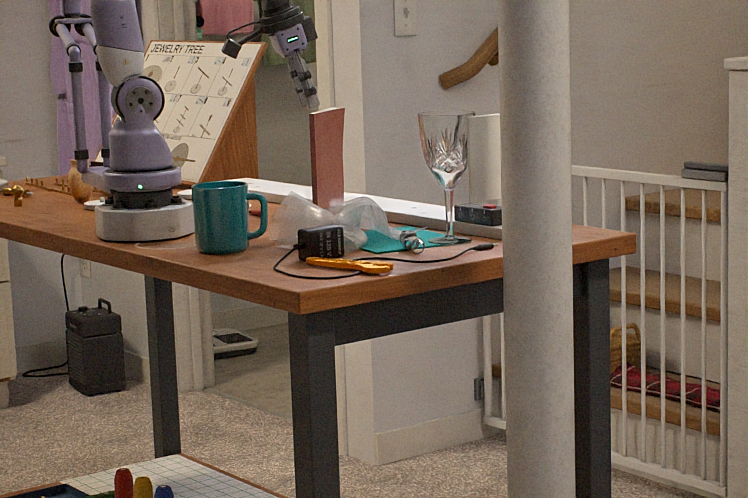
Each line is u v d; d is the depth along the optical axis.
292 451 4.283
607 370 2.382
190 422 4.600
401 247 2.275
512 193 2.036
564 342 2.065
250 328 5.794
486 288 2.236
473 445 4.282
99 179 2.508
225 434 4.465
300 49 2.475
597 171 3.843
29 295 5.267
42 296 5.296
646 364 4.257
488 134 2.124
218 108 3.063
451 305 2.200
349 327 2.098
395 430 4.153
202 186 2.328
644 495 3.831
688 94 4.694
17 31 5.137
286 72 5.776
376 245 2.299
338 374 4.196
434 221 2.442
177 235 2.429
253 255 2.268
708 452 3.783
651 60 4.585
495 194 2.144
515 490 2.106
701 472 3.810
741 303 3.495
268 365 5.249
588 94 4.450
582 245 2.282
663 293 3.735
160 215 2.410
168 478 3.295
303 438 2.080
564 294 2.055
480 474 4.032
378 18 3.983
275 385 4.987
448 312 2.198
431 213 2.487
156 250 2.339
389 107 4.035
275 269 2.140
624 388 3.876
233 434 4.463
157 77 3.296
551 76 1.999
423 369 4.202
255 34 2.477
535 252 2.034
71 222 2.645
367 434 4.150
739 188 3.458
